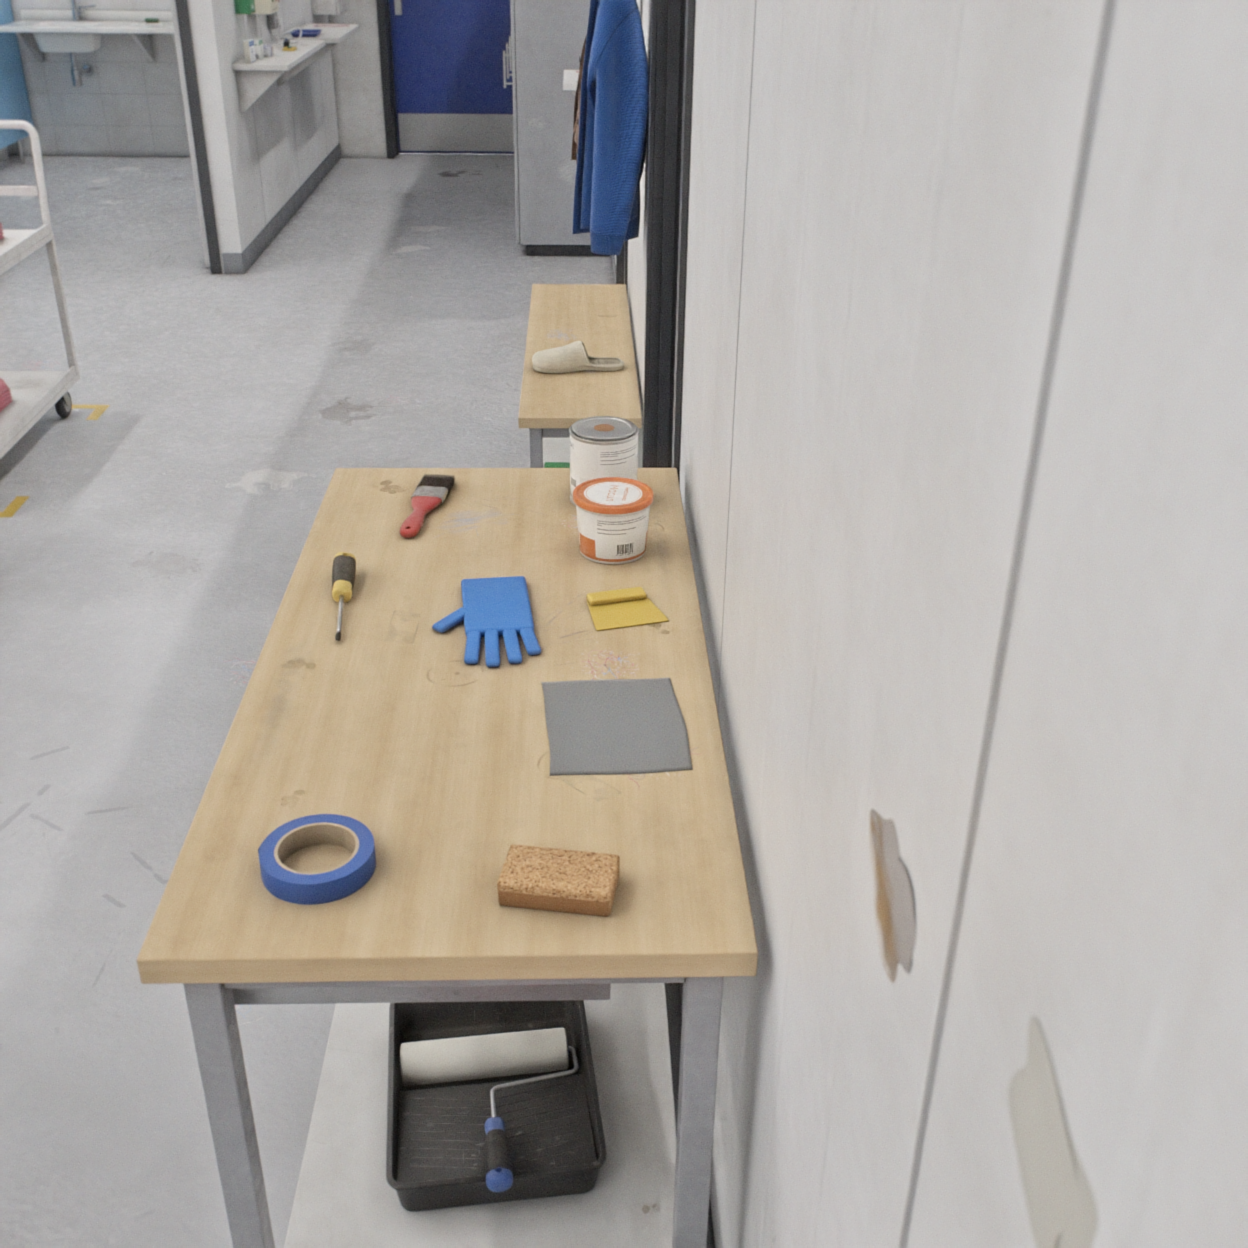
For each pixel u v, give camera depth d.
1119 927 0.457
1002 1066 0.584
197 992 1.304
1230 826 0.378
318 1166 1.809
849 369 0.907
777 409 1.236
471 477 2.252
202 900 1.320
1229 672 0.379
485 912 1.310
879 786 0.822
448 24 9.127
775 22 1.239
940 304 0.679
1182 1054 0.409
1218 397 0.385
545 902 1.306
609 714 1.620
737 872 1.367
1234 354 0.375
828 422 0.984
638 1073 1.956
